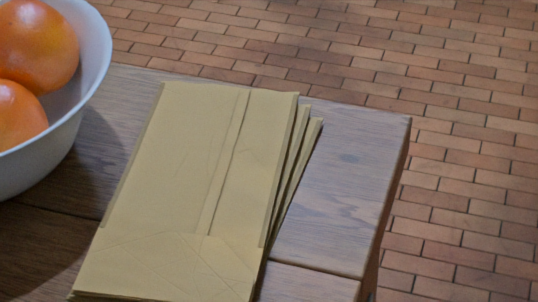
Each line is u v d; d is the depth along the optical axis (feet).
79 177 2.210
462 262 5.736
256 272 1.897
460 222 6.008
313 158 2.246
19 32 2.094
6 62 2.102
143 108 2.417
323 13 8.044
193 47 7.670
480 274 5.657
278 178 2.111
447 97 7.060
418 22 7.897
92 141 2.315
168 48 7.669
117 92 2.475
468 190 6.246
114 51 7.649
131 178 2.128
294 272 1.959
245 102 2.328
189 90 2.371
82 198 2.153
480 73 7.295
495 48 7.565
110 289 1.853
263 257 1.985
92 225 2.082
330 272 1.964
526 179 6.317
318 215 2.092
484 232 5.933
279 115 2.294
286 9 8.105
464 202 6.153
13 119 2.017
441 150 6.574
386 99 7.058
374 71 7.347
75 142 2.314
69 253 2.016
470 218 6.035
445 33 7.752
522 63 7.389
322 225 2.067
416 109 6.953
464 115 6.884
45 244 2.039
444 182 6.314
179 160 2.175
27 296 1.923
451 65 7.389
